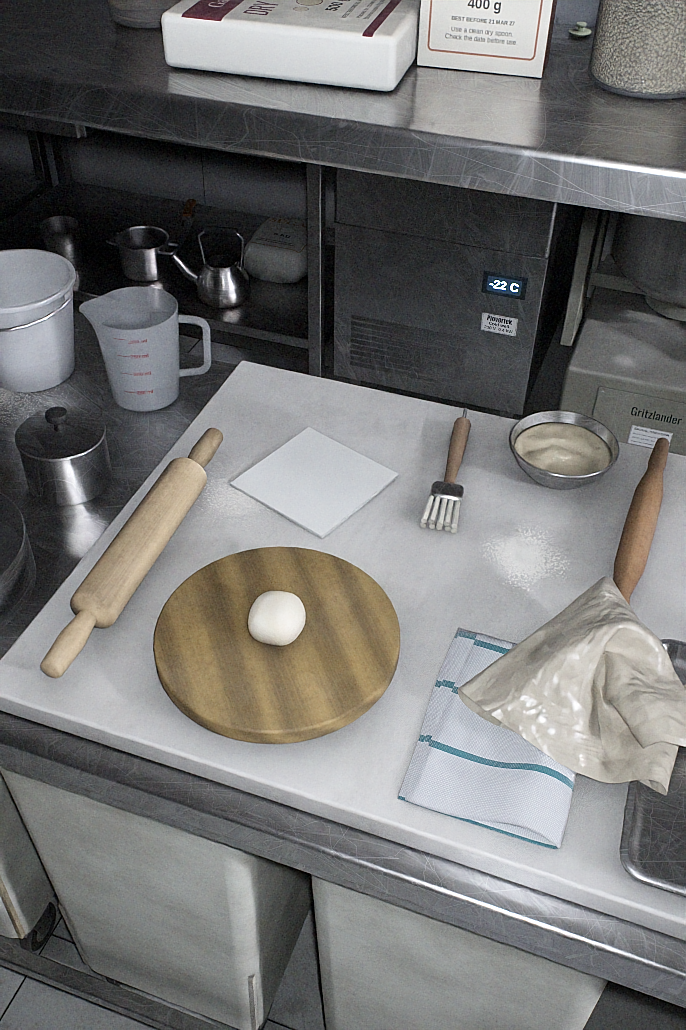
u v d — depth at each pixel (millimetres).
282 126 717
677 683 964
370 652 992
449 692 997
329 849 908
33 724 1006
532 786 895
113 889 1301
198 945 1326
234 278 2842
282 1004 1632
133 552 1080
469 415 1356
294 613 982
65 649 992
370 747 954
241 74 761
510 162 676
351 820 914
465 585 1116
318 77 745
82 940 1474
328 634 1009
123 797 976
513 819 877
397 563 1141
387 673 973
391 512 1206
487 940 1031
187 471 1183
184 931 1311
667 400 2451
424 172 701
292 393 1390
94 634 1056
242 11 754
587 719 932
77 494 1245
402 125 695
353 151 710
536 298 2447
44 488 1237
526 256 2388
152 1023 1429
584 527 1190
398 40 722
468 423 1307
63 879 1340
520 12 742
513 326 2516
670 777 911
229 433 1320
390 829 900
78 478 1231
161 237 3026
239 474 1256
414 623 1073
